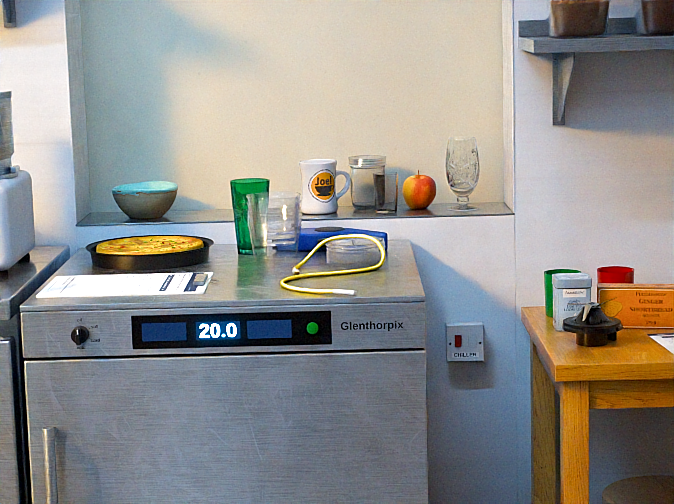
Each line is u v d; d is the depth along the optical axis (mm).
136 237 3480
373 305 2910
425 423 2948
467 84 3761
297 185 3801
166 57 3754
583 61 3527
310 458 2959
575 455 3069
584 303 3194
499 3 3731
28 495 3049
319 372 2932
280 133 3781
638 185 3571
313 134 3781
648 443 3666
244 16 3738
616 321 3177
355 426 2949
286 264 3287
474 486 3684
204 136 3783
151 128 3781
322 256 3376
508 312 3618
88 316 2915
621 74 3531
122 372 2934
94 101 3771
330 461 2959
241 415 2946
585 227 3586
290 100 3769
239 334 2918
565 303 3301
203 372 2933
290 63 3755
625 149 3558
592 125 3550
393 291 2953
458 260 3599
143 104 3772
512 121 3547
